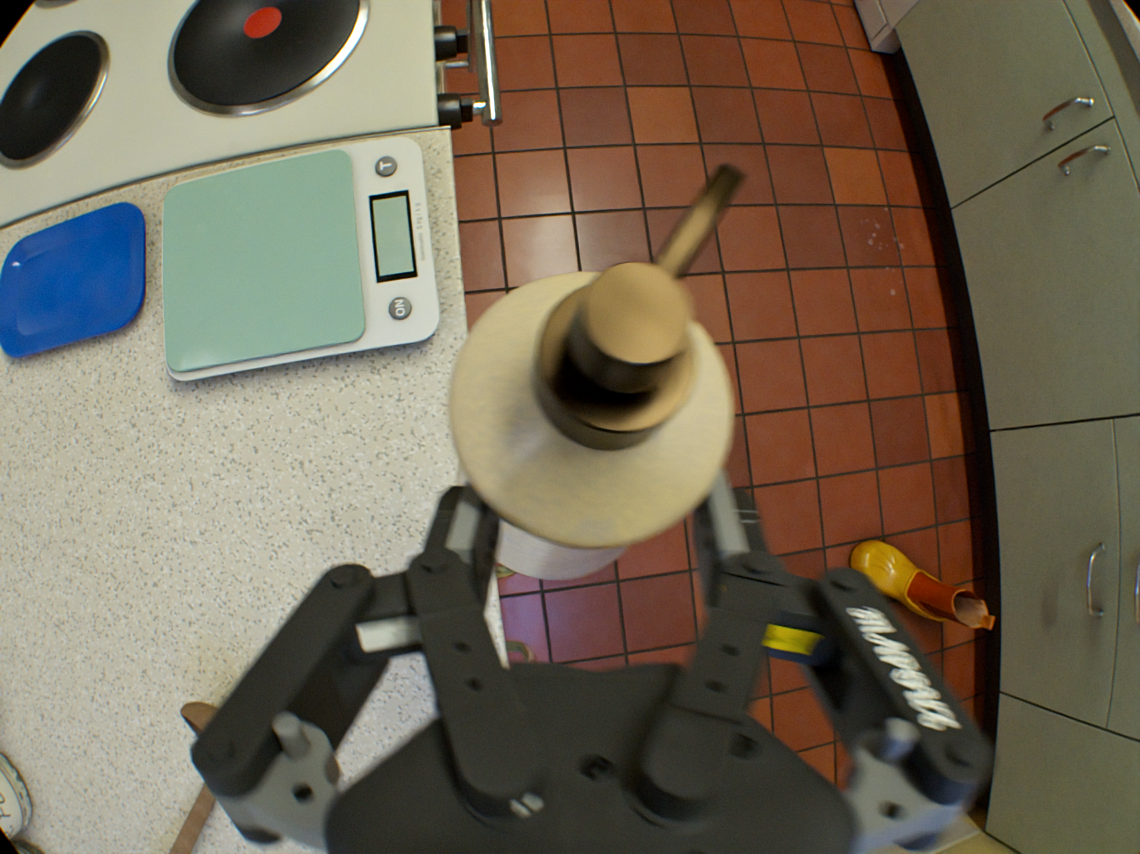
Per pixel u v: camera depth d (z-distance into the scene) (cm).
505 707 10.7
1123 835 85.6
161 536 48.1
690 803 9.1
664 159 148.6
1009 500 134.2
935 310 155.7
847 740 12.9
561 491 15.4
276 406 49.8
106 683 46.7
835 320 151.9
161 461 48.4
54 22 48.3
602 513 15.6
